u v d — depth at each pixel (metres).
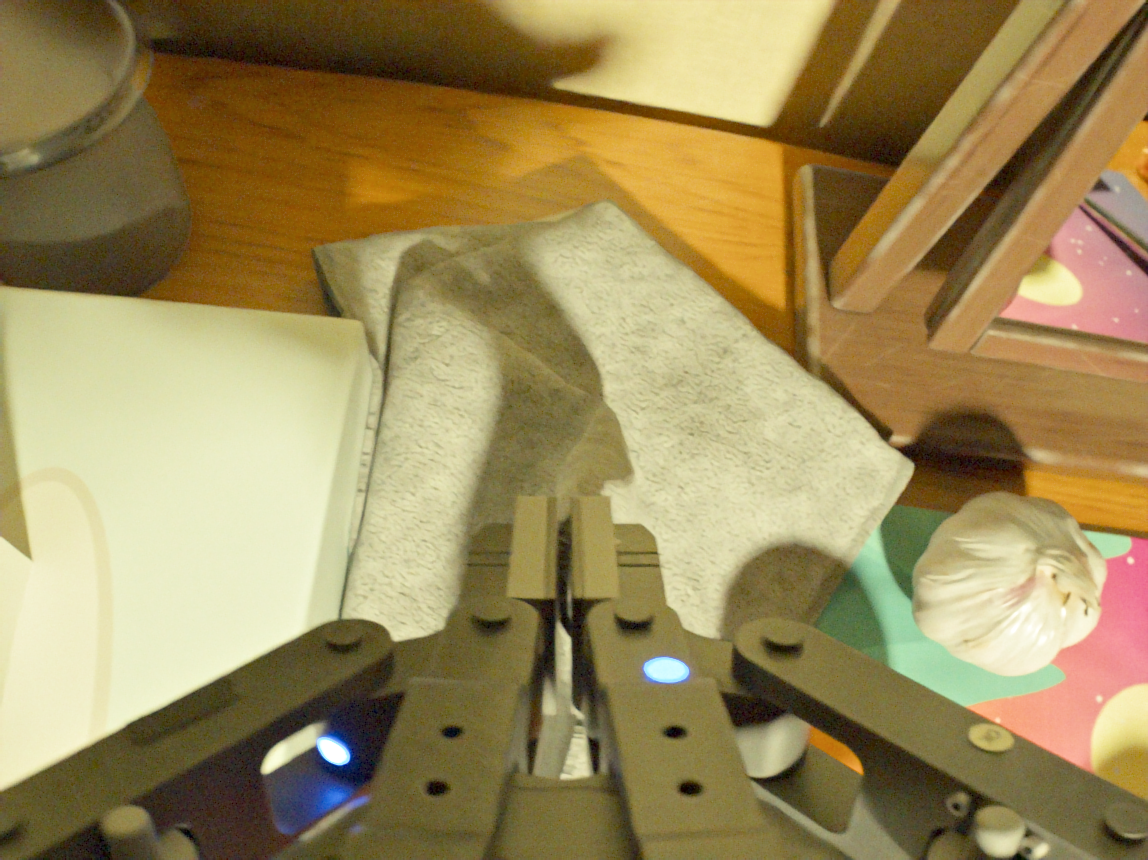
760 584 0.263
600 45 0.313
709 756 0.099
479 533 0.165
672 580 0.254
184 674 0.188
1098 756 0.261
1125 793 0.097
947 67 0.302
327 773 0.129
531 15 0.303
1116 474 0.288
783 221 0.316
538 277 0.273
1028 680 0.267
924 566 0.250
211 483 0.203
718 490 0.258
